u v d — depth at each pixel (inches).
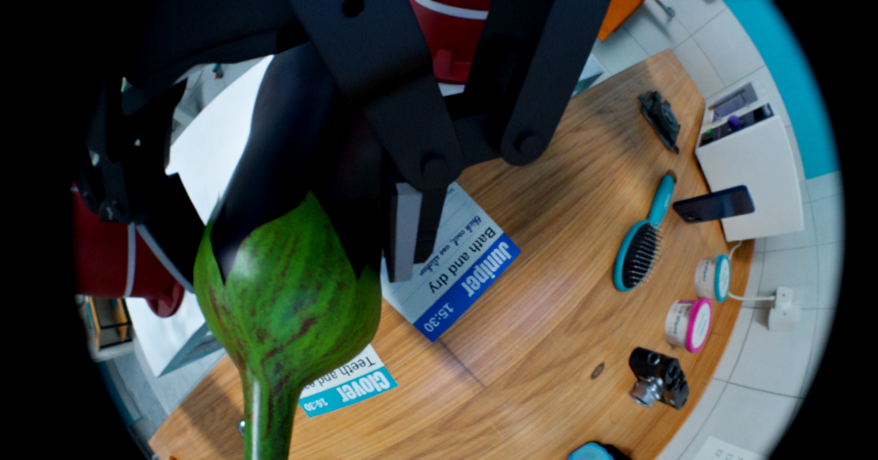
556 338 9.02
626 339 9.66
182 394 24.31
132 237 3.56
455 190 9.00
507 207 9.31
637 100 12.05
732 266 13.26
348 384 7.40
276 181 1.99
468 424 7.96
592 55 28.33
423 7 7.38
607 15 19.28
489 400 8.25
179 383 24.97
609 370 9.31
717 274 9.17
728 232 11.96
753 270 10.73
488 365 8.44
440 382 8.06
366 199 2.87
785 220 5.42
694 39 12.53
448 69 9.89
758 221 8.36
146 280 4.40
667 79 14.01
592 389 9.04
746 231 9.90
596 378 9.14
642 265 9.28
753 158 7.14
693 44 13.17
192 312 6.72
